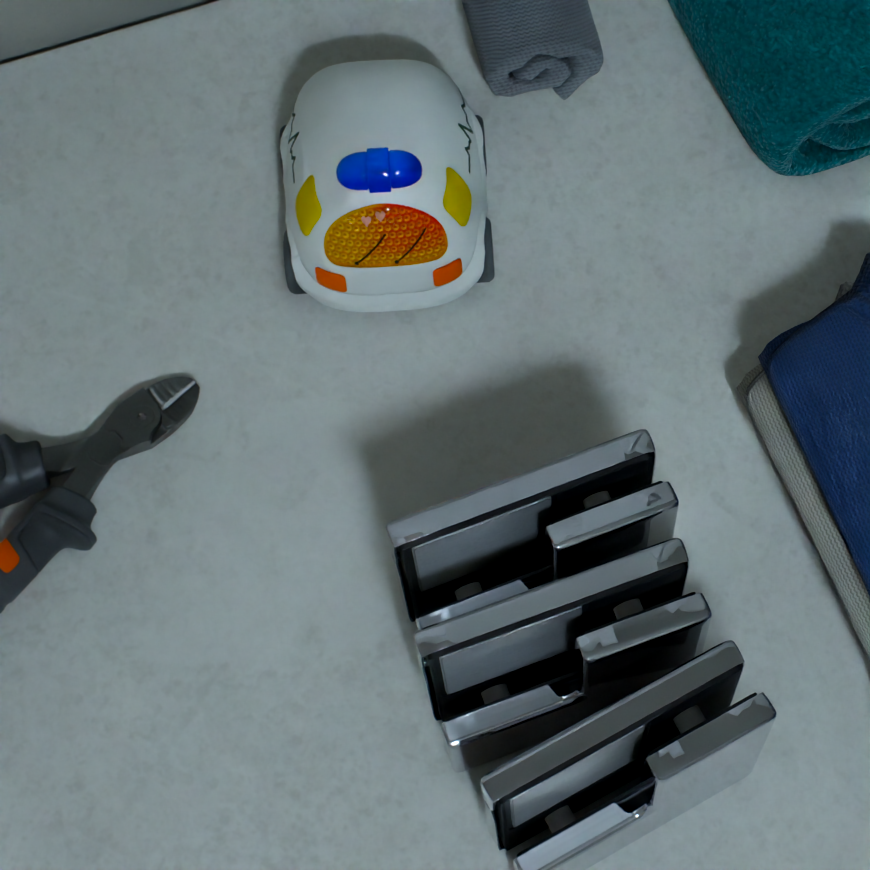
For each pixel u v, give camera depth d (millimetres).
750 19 958
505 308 946
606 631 785
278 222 951
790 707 892
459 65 987
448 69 986
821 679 897
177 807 856
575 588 790
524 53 936
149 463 907
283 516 903
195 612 885
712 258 963
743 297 957
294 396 923
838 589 870
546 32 936
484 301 946
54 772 857
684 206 971
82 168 953
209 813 856
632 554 797
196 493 904
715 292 957
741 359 946
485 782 762
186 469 907
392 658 885
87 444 898
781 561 914
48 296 930
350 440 918
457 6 998
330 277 907
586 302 950
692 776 794
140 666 875
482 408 928
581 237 961
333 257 899
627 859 864
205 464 908
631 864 863
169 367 923
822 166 976
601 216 966
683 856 866
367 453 916
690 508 919
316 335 934
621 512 802
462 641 780
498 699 833
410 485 913
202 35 982
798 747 886
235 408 919
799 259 966
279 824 857
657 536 832
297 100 921
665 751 771
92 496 899
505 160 972
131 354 923
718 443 931
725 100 970
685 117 987
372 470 914
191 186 954
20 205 944
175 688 873
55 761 859
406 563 810
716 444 931
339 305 922
